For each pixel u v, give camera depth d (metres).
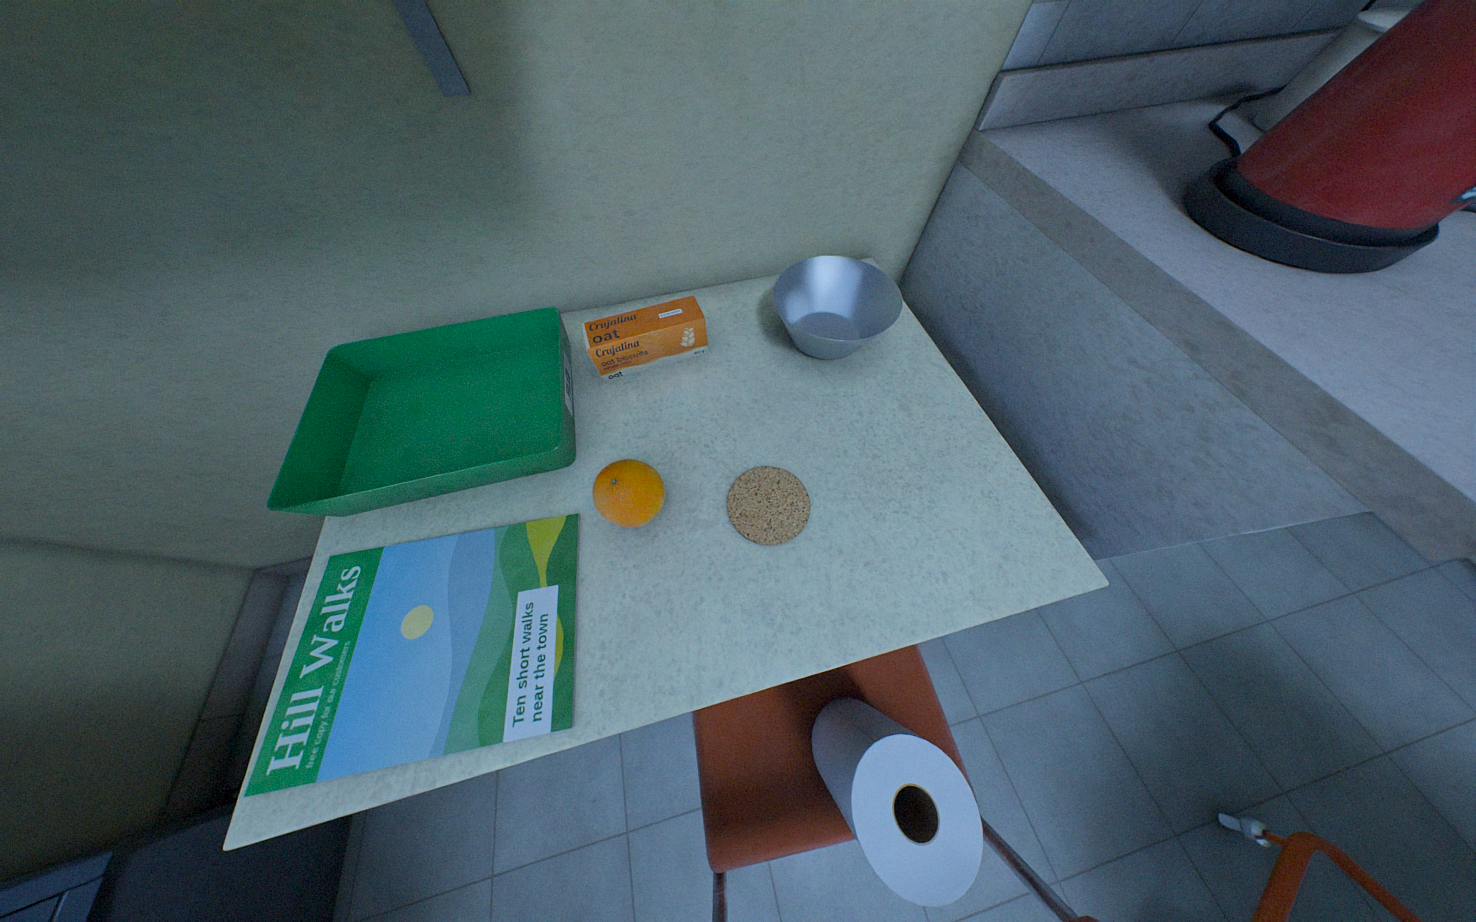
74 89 0.272
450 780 0.280
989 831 0.443
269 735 0.292
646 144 0.387
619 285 0.525
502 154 0.365
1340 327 0.275
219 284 0.403
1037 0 0.360
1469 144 0.239
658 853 0.785
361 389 0.456
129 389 0.482
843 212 0.511
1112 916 0.729
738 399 0.453
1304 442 0.261
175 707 0.820
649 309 0.445
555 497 0.393
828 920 0.733
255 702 0.934
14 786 0.627
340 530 0.380
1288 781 0.821
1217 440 0.304
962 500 0.383
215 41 0.268
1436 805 0.798
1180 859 0.765
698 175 0.425
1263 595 1.010
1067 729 0.875
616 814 0.817
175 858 0.573
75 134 0.290
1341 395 0.245
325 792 0.278
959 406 0.441
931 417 0.434
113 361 0.446
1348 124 0.266
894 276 0.641
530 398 0.457
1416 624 0.968
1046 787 0.825
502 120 0.343
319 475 0.384
